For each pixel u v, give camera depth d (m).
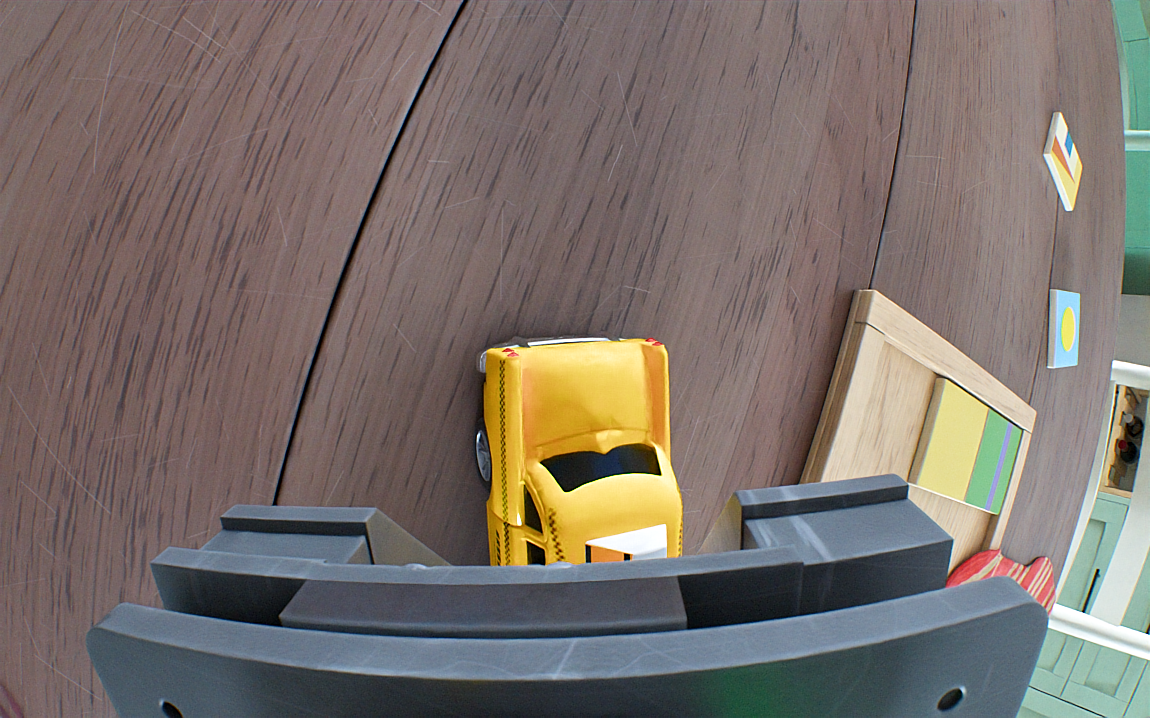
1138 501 0.592
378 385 0.158
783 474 0.221
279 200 0.143
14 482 0.112
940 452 0.252
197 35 0.126
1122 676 1.106
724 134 0.198
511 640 0.052
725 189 0.200
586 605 0.057
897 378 0.241
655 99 0.186
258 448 0.145
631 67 0.182
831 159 0.221
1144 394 1.672
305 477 0.151
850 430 0.220
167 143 0.127
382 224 0.155
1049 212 0.315
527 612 0.057
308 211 0.146
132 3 0.115
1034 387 0.315
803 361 0.221
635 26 0.181
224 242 0.137
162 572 0.063
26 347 0.113
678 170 0.192
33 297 0.113
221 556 0.066
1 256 0.107
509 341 0.160
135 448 0.130
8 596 0.110
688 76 0.191
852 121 0.225
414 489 0.164
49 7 0.102
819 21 0.215
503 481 0.146
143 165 0.125
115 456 0.127
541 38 0.168
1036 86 0.308
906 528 0.072
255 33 0.133
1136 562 0.558
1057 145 0.310
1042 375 0.320
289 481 0.149
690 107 0.192
